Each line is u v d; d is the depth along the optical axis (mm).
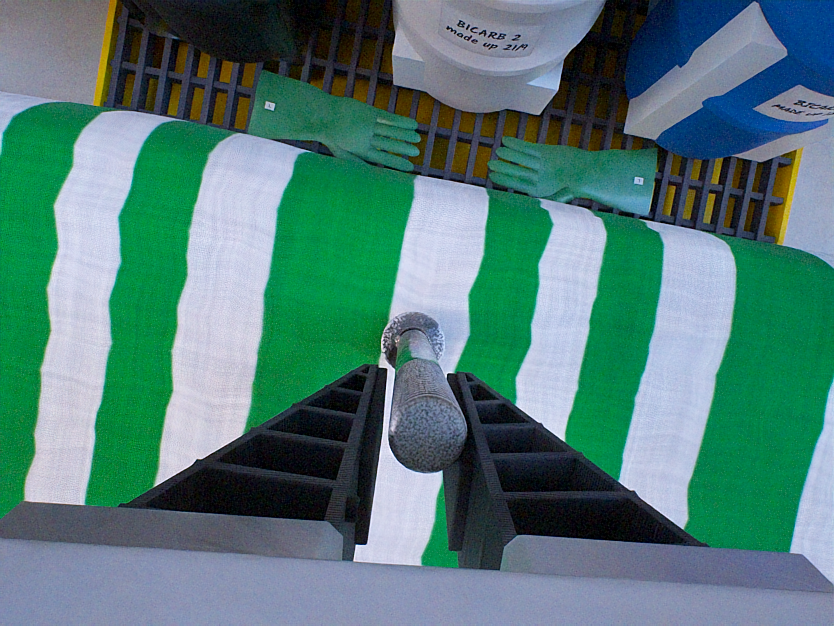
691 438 195
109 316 181
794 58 526
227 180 181
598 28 959
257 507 54
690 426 194
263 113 803
